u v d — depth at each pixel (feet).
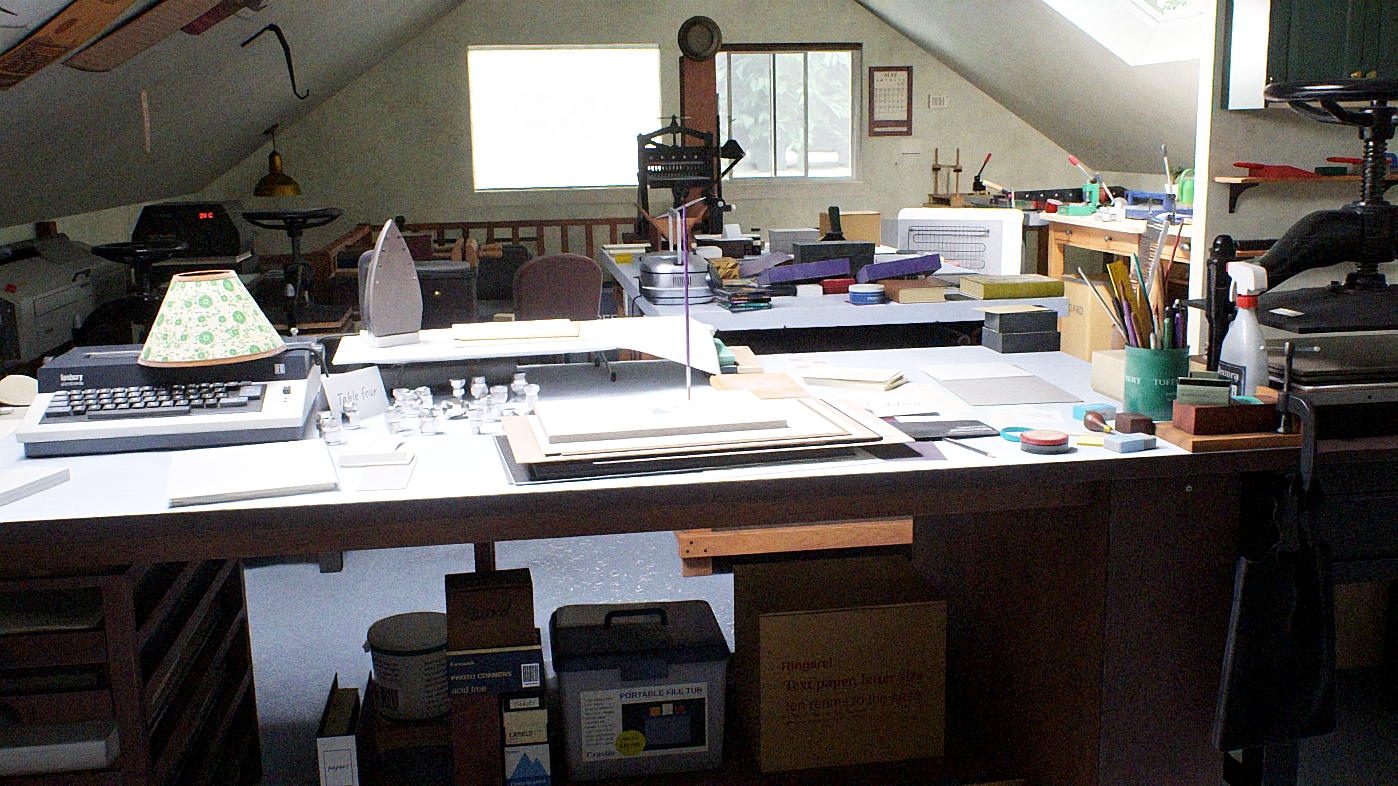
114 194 21.445
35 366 14.147
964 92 31.358
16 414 8.235
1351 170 18.036
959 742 9.032
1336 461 7.249
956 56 29.815
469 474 6.564
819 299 13.154
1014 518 8.141
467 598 7.974
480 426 7.430
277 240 29.625
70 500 6.217
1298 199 17.998
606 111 30.247
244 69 18.771
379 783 8.514
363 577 13.342
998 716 8.577
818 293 13.393
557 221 26.557
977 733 8.994
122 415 7.134
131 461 6.964
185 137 20.894
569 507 6.269
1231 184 17.763
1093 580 7.055
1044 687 7.791
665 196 30.707
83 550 6.253
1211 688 7.098
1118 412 7.700
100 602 6.630
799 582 9.024
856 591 8.826
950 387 8.502
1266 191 17.905
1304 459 6.631
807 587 8.922
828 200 31.353
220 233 17.861
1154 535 6.873
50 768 6.432
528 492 6.229
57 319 14.911
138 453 7.142
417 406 7.933
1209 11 17.468
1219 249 7.847
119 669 6.287
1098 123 28.055
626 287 15.659
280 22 17.314
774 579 9.095
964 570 9.105
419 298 8.678
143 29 12.595
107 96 14.603
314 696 10.495
